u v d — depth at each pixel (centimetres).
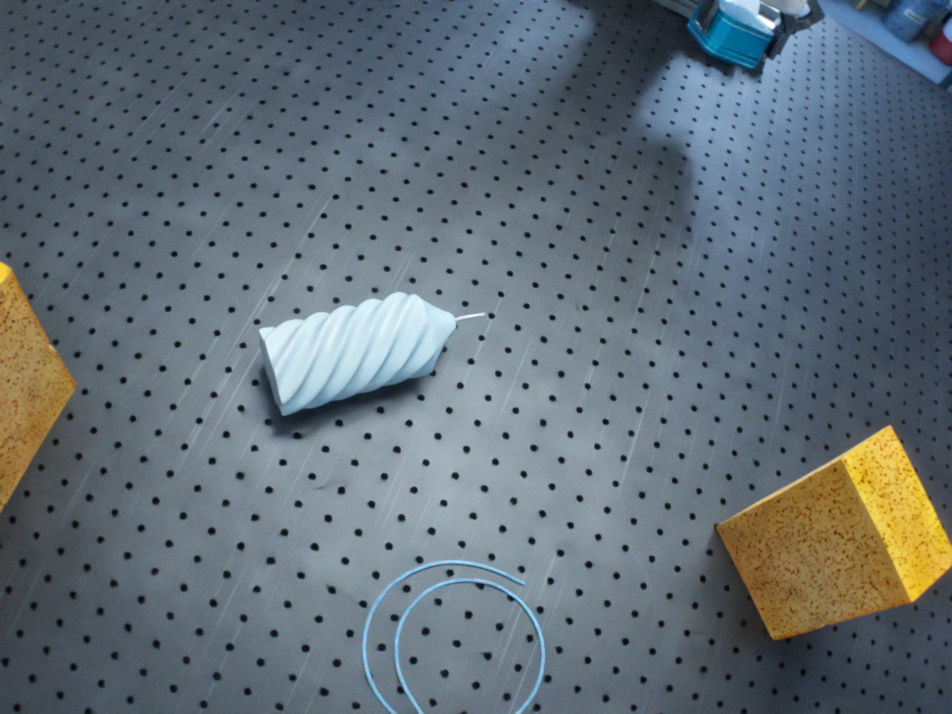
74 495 52.9
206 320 62.1
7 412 47.0
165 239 64.6
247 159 70.7
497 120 79.3
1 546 50.4
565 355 68.0
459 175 74.7
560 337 68.8
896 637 62.1
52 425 54.9
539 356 67.4
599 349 69.1
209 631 51.1
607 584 59.4
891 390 75.3
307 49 78.7
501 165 76.4
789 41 101.8
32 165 64.9
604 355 68.9
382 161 73.5
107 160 67.0
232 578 53.3
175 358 60.0
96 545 51.7
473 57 83.2
